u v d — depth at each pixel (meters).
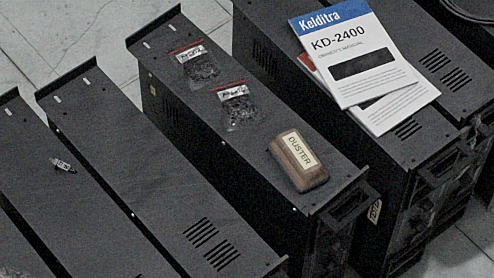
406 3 2.009
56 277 1.786
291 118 1.853
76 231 1.716
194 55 1.907
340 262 2.035
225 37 2.566
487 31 1.972
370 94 1.867
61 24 2.573
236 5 1.989
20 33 2.555
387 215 1.943
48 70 2.494
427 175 1.788
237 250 1.706
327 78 1.884
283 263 1.679
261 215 1.891
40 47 2.531
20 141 1.809
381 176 1.879
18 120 1.833
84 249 1.698
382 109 1.858
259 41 1.989
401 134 1.844
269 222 1.881
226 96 1.858
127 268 1.682
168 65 1.909
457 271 2.234
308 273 1.927
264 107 1.864
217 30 2.577
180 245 1.708
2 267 1.676
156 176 1.779
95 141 1.814
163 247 1.707
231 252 1.704
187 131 1.929
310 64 1.908
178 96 1.868
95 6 2.608
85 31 2.563
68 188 1.760
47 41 2.542
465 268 2.238
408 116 1.853
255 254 1.703
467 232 2.287
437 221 2.191
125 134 1.824
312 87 1.912
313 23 1.953
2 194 1.760
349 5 1.980
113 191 1.763
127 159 1.796
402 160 1.808
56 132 1.851
